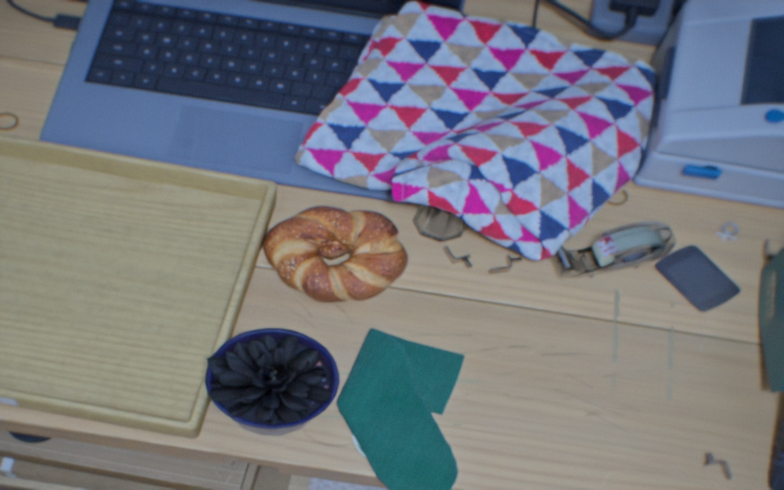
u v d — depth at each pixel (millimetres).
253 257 1120
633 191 1198
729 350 1155
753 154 1092
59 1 1234
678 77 1111
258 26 1220
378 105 1175
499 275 1167
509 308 1158
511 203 1093
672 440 1128
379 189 1158
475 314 1155
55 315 1133
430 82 1185
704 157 1112
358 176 1155
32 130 1192
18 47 1217
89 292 1141
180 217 1165
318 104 1196
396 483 1106
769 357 1113
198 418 1072
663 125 1103
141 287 1144
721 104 1084
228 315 1098
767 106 1061
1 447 1598
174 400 1115
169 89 1195
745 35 1099
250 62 1206
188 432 1083
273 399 1032
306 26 1221
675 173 1152
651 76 1166
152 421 1069
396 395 1123
